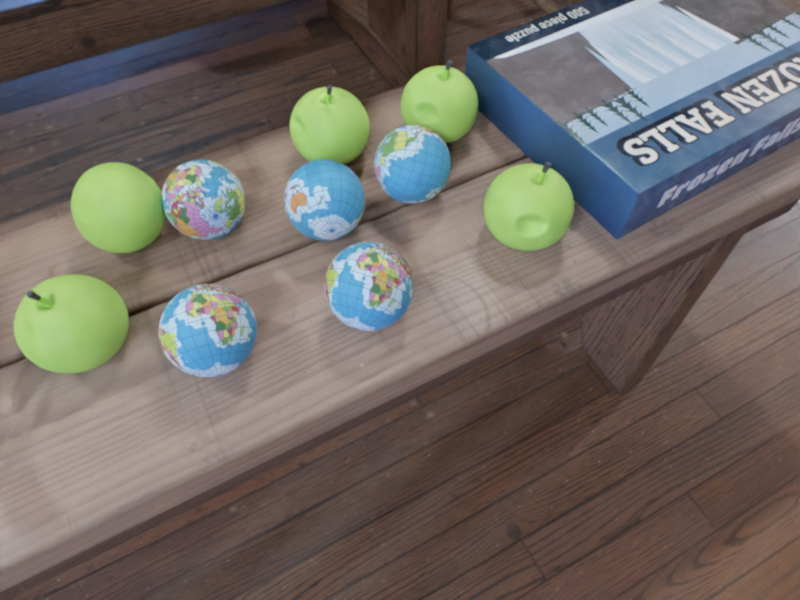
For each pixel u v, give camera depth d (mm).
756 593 732
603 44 527
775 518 782
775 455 829
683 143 454
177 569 752
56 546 352
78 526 354
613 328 824
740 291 984
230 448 379
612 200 454
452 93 488
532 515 786
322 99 480
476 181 510
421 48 1111
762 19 547
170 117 1241
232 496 803
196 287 379
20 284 452
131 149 1186
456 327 428
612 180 444
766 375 898
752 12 553
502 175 442
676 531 774
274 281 452
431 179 454
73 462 375
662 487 805
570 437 846
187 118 1238
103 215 419
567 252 466
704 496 798
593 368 907
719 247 596
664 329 727
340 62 1342
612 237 474
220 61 1347
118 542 446
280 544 768
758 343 929
